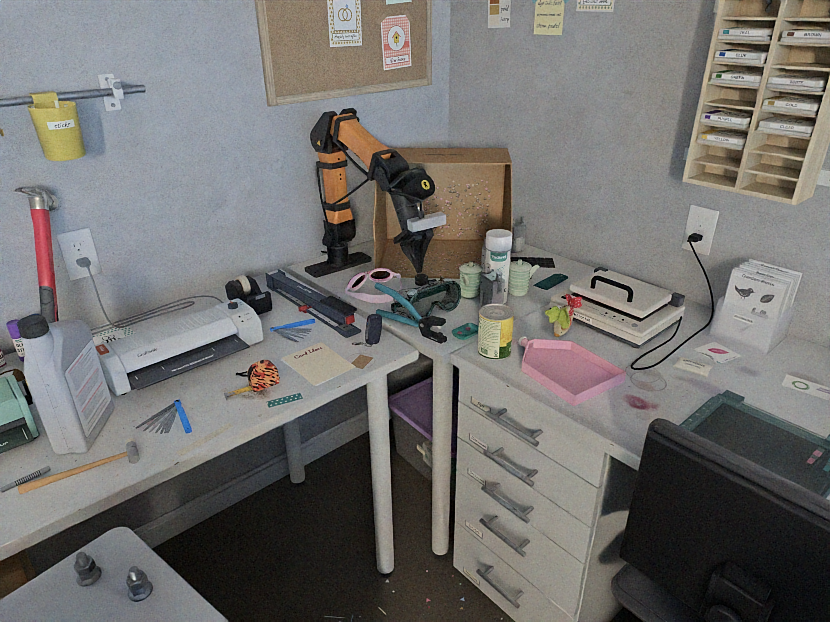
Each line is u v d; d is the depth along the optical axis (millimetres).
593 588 1352
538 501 1303
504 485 1378
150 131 1400
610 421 1124
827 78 1128
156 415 1151
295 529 1869
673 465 892
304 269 1766
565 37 1587
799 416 1130
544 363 1296
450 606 1627
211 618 684
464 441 1446
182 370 1223
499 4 1707
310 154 1705
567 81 1625
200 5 1375
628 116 1525
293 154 1669
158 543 1820
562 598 1350
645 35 1428
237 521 1901
